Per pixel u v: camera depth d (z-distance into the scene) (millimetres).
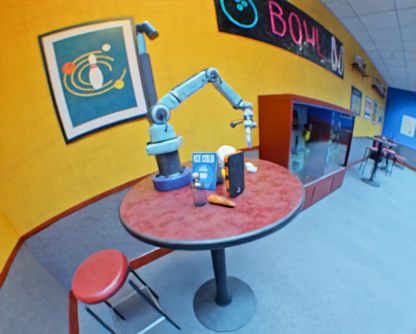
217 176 615
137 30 317
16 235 834
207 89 1121
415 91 2074
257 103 1408
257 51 1039
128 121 992
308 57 1248
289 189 539
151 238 420
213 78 502
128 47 643
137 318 1293
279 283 1411
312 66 1370
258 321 1179
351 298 1137
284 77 1337
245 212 457
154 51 748
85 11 314
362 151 3752
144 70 436
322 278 1361
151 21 568
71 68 543
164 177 632
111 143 1016
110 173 1131
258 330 1123
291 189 538
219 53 946
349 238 1676
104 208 1244
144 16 518
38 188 845
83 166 985
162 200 577
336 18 889
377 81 2209
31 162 727
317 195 2195
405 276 1089
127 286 1570
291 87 1456
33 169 760
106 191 1179
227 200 483
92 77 664
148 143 586
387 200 2216
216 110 1273
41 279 1000
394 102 3147
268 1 641
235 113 1372
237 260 1687
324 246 1653
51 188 911
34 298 817
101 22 421
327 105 1337
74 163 934
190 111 1177
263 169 709
